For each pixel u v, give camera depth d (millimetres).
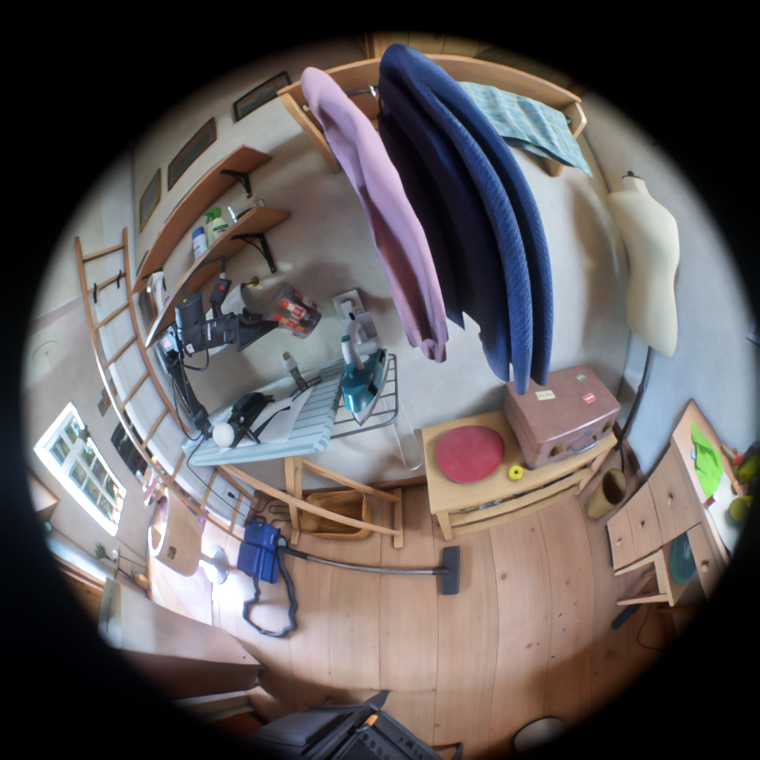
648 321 223
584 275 467
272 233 448
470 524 952
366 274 576
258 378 797
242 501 1250
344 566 870
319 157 256
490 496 605
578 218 287
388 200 105
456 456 716
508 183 87
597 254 367
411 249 141
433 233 358
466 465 681
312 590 812
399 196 101
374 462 1119
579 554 520
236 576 848
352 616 664
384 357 590
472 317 467
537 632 268
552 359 732
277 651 336
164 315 373
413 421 940
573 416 531
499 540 824
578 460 546
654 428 405
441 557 861
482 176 85
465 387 830
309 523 1109
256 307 557
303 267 546
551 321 172
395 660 383
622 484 500
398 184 94
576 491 755
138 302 347
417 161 218
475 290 267
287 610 677
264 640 395
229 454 497
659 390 345
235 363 746
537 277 151
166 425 732
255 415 608
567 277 500
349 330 496
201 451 573
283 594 778
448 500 645
